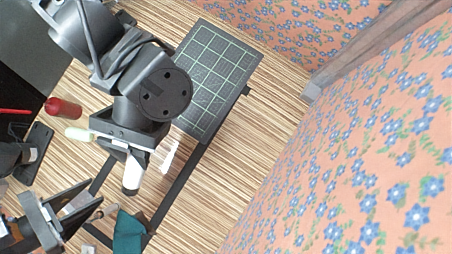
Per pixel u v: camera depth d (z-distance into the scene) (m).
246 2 0.458
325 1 0.333
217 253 0.505
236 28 0.584
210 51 0.574
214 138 0.556
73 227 0.324
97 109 0.565
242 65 0.570
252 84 0.569
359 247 0.143
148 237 0.533
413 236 0.109
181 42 0.577
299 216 0.258
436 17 0.205
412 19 0.230
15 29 1.525
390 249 0.118
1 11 1.545
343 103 0.344
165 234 0.534
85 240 0.532
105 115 0.299
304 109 0.562
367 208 0.160
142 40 0.194
